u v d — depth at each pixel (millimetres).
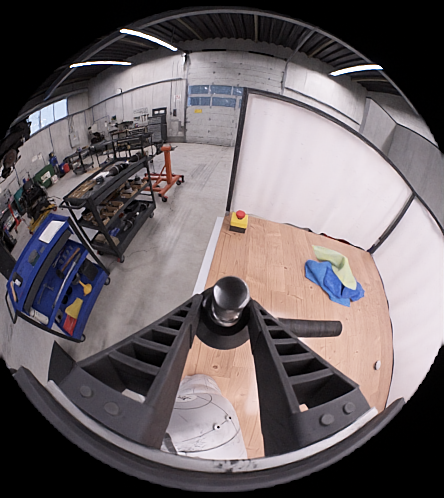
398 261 413
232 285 57
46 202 1533
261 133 425
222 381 292
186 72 2689
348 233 665
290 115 347
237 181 613
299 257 582
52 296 619
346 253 633
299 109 317
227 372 309
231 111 3907
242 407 240
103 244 1379
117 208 1200
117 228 1505
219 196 2472
